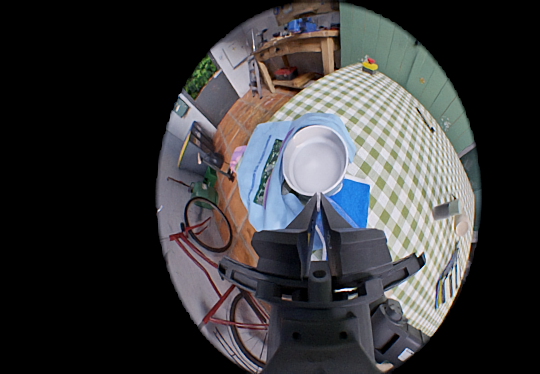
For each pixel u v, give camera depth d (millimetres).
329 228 78
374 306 130
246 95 1680
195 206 775
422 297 142
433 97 199
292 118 305
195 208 761
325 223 93
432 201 202
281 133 286
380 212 225
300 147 225
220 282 574
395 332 50
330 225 76
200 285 319
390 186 232
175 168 473
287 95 1343
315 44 408
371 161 250
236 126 1407
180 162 508
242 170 280
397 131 259
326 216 86
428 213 200
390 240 209
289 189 260
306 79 1086
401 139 252
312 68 1116
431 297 127
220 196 1148
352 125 275
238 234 1002
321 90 324
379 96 297
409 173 231
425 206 206
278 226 203
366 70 332
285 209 201
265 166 270
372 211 228
